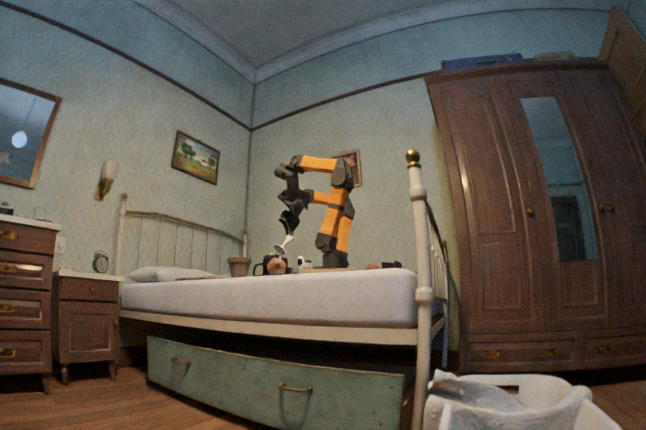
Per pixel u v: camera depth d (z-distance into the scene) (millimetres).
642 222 726
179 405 1261
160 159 2225
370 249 2316
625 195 795
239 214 3063
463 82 1384
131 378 1625
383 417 748
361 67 2459
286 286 1024
